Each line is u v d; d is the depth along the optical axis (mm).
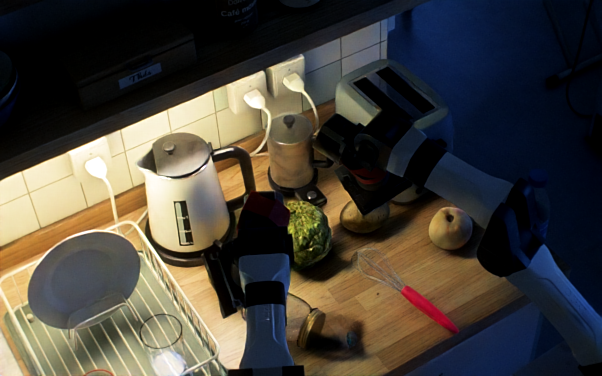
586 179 3288
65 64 1570
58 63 1587
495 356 1958
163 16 1648
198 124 1989
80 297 1767
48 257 1671
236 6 1650
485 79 3669
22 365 1769
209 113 1987
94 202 1965
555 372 1670
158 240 1909
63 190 1901
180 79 1628
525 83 3643
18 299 1876
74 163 1834
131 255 1765
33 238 1921
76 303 1769
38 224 1920
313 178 2027
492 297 1829
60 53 1591
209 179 1827
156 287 1877
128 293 1805
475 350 1892
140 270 1908
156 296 1862
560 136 3438
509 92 3612
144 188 2002
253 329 1216
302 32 1702
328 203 2015
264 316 1227
